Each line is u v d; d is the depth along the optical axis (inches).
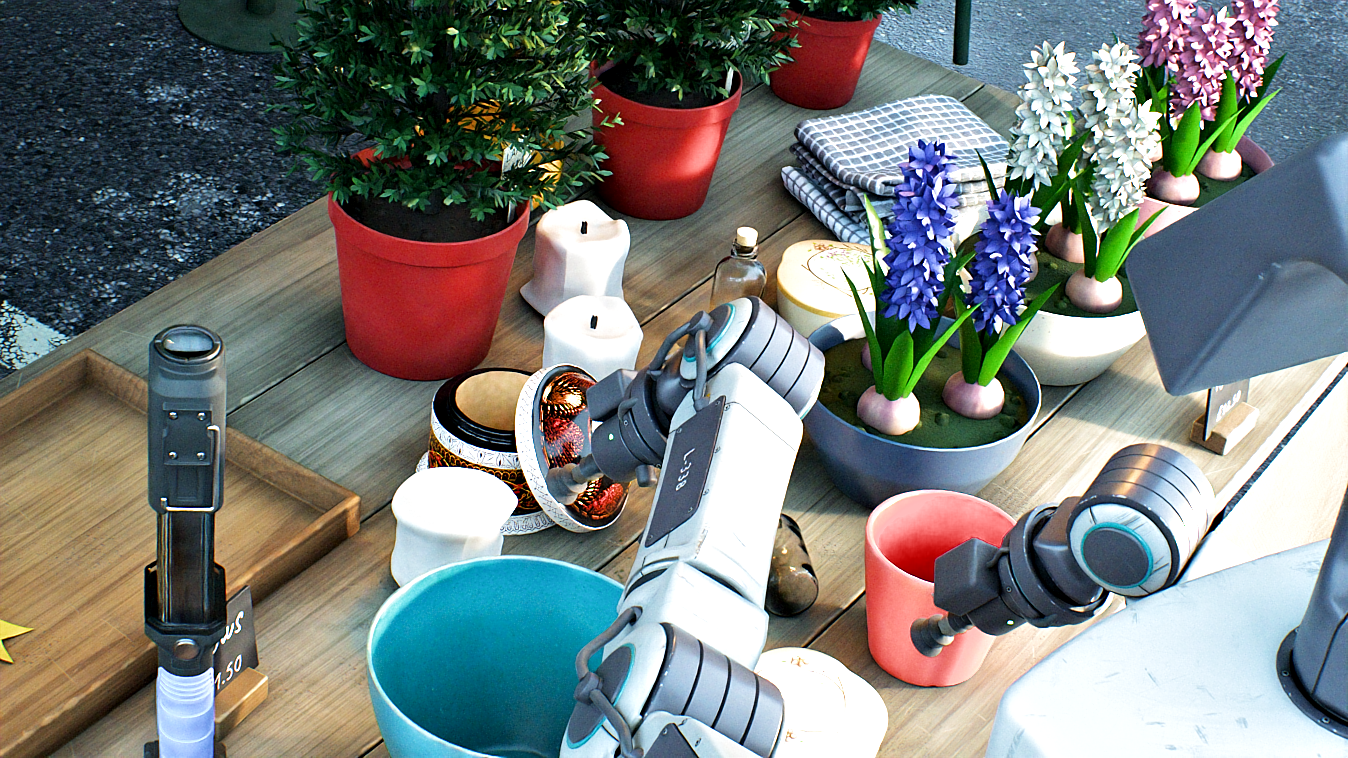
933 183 69.03
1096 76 78.39
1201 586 40.79
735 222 86.03
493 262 74.23
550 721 62.81
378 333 75.08
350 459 72.27
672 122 82.82
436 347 75.19
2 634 63.32
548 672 62.85
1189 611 40.20
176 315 77.07
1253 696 38.58
